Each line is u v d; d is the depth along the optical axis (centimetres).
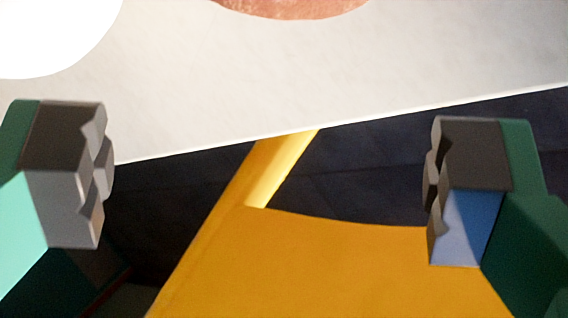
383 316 51.9
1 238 10.8
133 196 277.7
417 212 164.3
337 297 57.2
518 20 17.4
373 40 21.4
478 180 10.5
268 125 28.4
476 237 11.1
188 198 244.0
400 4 19.8
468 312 44.9
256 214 70.4
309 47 23.6
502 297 11.2
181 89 31.0
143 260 322.6
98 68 35.1
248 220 70.4
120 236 322.1
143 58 31.4
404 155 154.2
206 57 28.1
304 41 23.6
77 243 11.8
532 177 10.5
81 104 11.6
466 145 11.0
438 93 21.1
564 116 117.6
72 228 11.5
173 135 34.4
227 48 26.7
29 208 11.1
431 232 11.6
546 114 120.2
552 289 9.9
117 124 37.9
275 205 206.9
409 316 49.7
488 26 18.2
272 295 62.2
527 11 17.0
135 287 319.8
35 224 11.4
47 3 22.3
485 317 43.1
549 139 123.3
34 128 11.2
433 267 51.6
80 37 24.1
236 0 15.8
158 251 300.5
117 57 33.0
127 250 328.9
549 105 118.4
